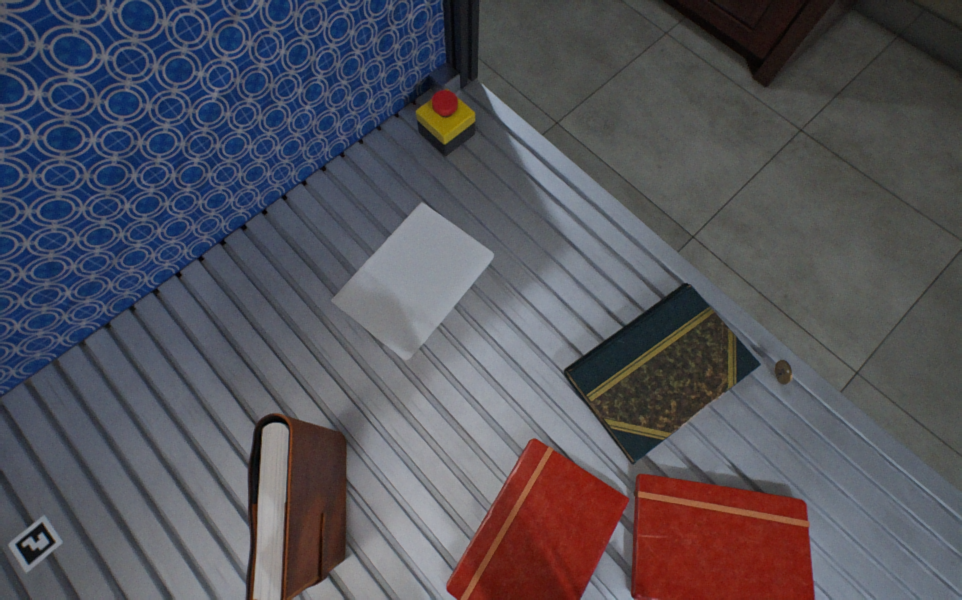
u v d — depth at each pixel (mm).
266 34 567
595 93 1756
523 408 682
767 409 684
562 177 811
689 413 656
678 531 618
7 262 549
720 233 1580
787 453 665
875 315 1495
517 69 1788
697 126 1714
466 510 639
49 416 680
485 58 1803
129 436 665
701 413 682
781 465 660
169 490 644
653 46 1829
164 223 659
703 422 678
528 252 758
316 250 756
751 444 673
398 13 684
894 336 1474
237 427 670
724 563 607
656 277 747
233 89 587
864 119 1728
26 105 455
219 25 522
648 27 1859
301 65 631
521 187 795
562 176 809
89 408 689
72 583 610
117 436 665
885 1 1809
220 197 696
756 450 673
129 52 481
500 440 668
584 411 681
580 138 1693
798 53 1731
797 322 1486
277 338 711
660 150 1681
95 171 542
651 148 1683
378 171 803
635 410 657
